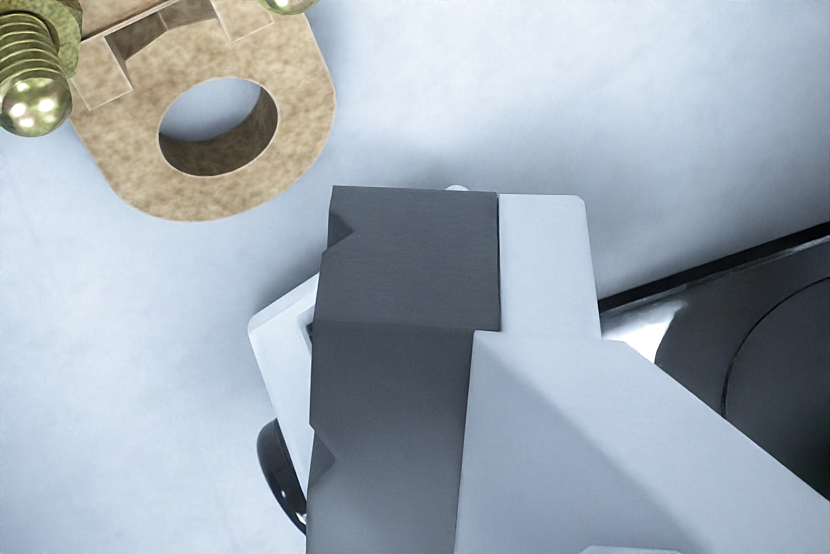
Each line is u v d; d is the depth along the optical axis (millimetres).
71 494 220
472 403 82
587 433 72
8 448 209
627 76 204
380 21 184
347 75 187
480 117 200
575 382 76
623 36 199
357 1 180
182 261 198
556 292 84
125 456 219
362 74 188
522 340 80
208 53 169
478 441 82
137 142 174
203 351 210
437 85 194
